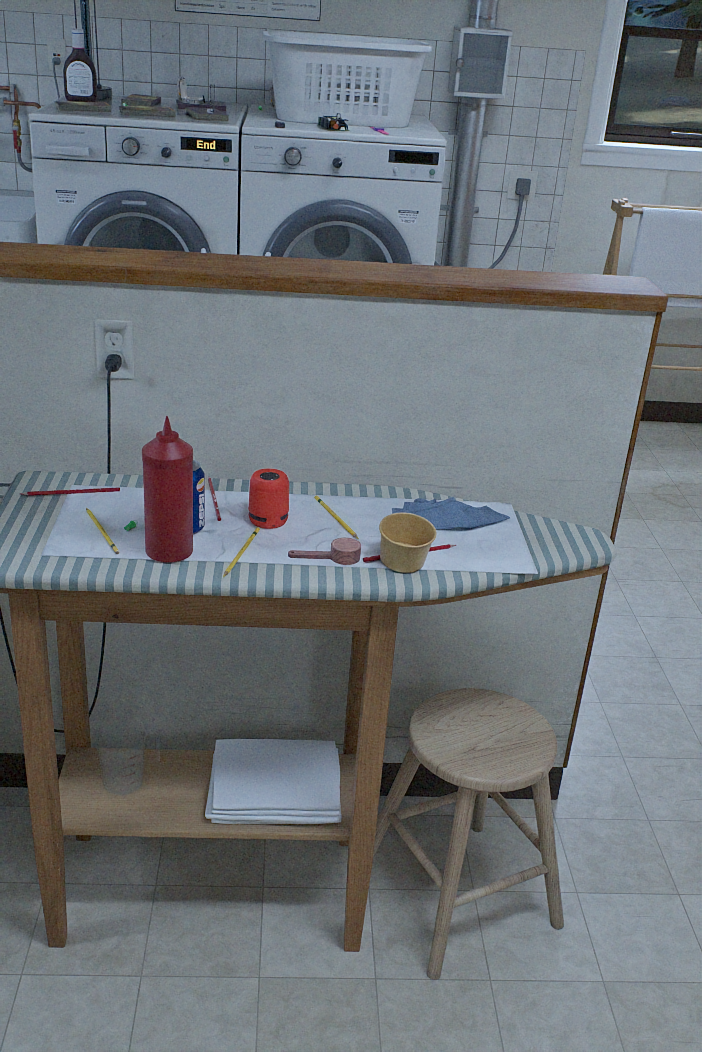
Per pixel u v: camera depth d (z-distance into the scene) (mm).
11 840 2320
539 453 2116
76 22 3758
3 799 2431
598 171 4338
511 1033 1973
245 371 2011
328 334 1983
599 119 4230
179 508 1657
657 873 2357
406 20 4046
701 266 4127
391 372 2023
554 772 2510
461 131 4158
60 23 4006
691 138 4389
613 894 2294
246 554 1737
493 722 2084
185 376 2012
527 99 4197
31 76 4090
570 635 2329
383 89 3602
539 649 2343
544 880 2317
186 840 2354
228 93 4145
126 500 1881
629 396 2065
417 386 2039
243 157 3496
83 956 2063
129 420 2050
